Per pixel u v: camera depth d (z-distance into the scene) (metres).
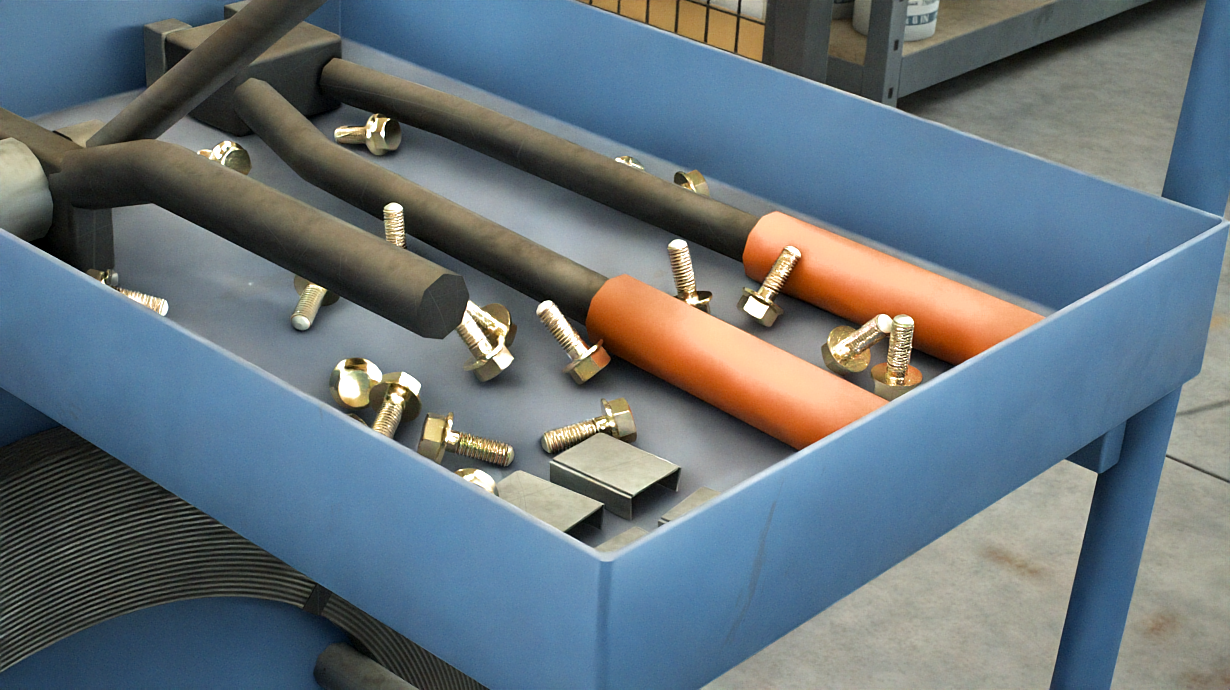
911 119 0.811
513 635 0.553
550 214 0.852
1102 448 0.807
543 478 0.665
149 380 0.638
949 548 2.156
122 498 0.876
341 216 0.839
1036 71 3.490
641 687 0.550
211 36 0.693
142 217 0.828
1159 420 0.810
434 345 0.743
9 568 0.845
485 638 0.562
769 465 0.680
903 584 2.092
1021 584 2.103
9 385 0.699
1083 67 3.520
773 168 0.866
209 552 0.925
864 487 0.603
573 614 0.534
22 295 0.675
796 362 0.683
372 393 0.684
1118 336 0.696
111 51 0.933
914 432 0.614
